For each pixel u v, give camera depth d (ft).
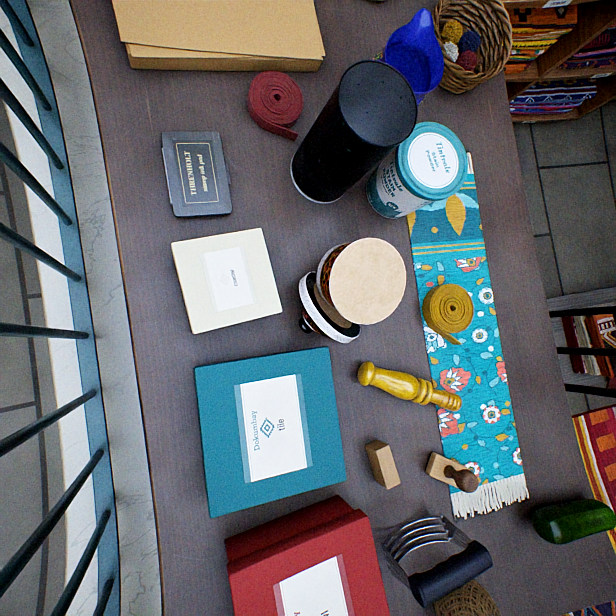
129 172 1.880
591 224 6.347
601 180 6.493
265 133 2.104
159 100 1.956
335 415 1.879
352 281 1.788
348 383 2.104
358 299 1.814
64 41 2.851
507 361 2.426
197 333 1.755
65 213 2.382
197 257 1.727
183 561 1.787
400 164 1.843
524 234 2.565
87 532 2.594
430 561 2.141
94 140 2.833
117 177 1.862
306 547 1.648
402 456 2.155
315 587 1.642
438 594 1.723
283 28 2.064
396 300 1.892
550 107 5.665
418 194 1.865
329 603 1.653
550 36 4.177
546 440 2.451
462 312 2.262
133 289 1.833
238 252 1.782
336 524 1.726
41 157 2.725
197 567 1.801
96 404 2.462
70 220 2.487
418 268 2.298
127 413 2.720
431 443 2.215
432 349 2.271
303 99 2.102
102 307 2.738
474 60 2.427
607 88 5.721
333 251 1.896
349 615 1.673
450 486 2.218
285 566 1.616
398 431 2.163
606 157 6.565
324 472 1.836
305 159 1.908
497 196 2.531
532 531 2.349
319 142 1.731
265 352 1.986
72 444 2.609
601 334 5.064
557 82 5.506
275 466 1.770
